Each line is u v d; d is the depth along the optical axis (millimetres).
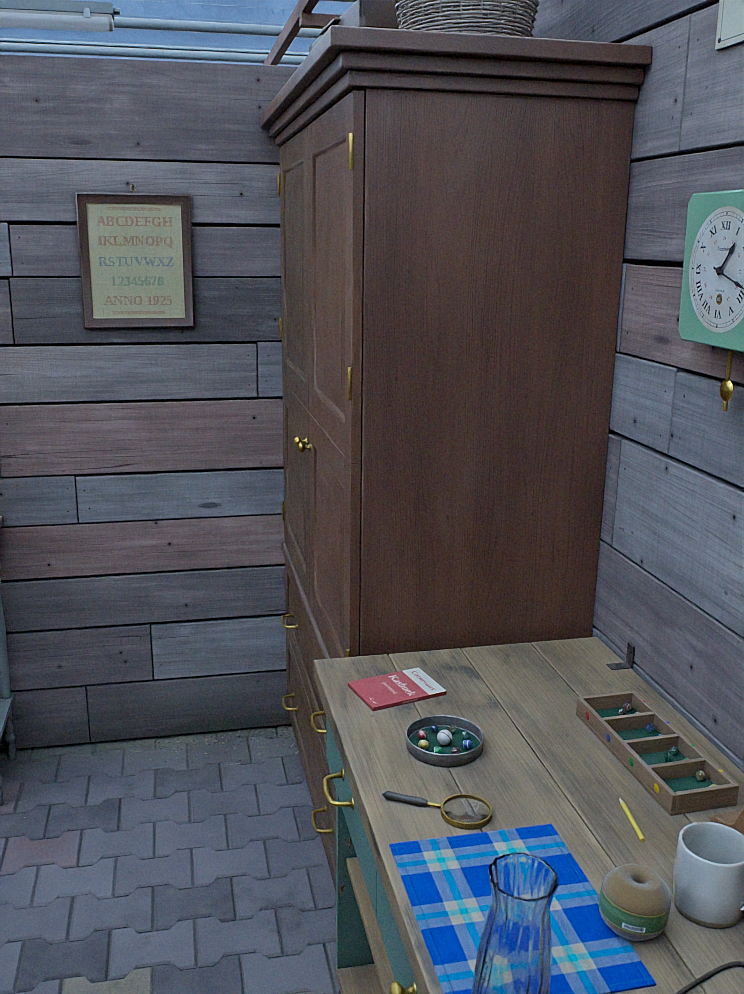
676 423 1592
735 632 1460
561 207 1697
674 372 1590
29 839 2551
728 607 1463
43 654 2911
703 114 1465
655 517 1677
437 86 1583
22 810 2682
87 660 2947
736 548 1435
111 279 2649
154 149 2588
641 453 1717
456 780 1406
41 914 2268
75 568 2860
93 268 2631
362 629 1841
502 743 1510
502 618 1901
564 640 1903
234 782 2839
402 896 1154
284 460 2814
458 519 1821
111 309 2672
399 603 1843
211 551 2937
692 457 1547
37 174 2545
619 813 1327
